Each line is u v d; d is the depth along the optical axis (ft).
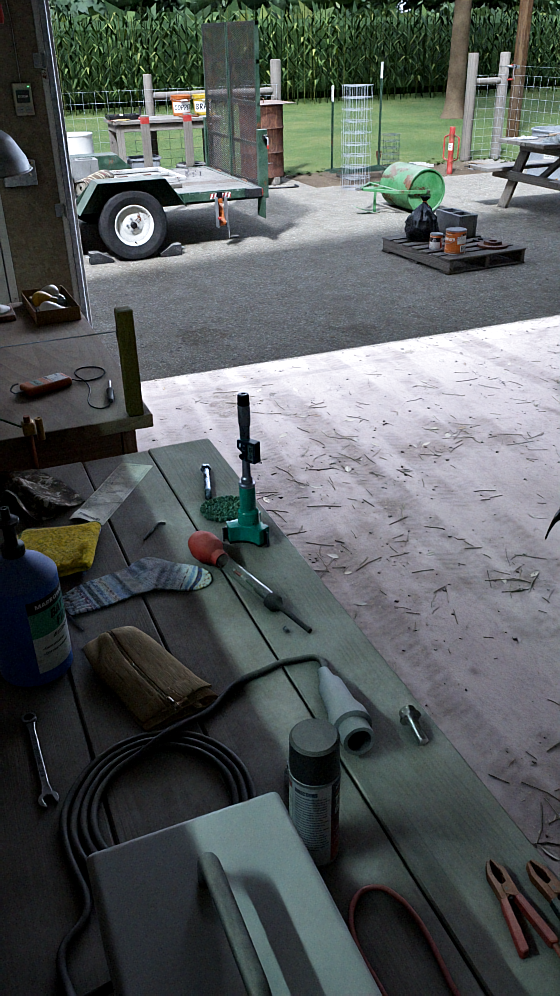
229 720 3.912
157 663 4.150
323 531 10.726
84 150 32.211
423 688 8.124
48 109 12.129
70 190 12.462
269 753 3.727
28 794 3.550
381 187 29.336
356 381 15.329
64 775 3.638
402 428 13.470
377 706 3.971
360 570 9.930
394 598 9.426
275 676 4.174
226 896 2.245
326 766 2.941
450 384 15.110
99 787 3.532
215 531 5.404
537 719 7.730
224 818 2.669
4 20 11.439
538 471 12.069
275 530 5.401
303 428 13.544
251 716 3.932
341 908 3.060
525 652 8.565
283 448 12.903
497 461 12.374
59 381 7.278
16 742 3.815
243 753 3.730
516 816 6.781
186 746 3.727
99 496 5.847
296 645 4.380
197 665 4.258
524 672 8.299
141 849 2.572
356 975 2.216
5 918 3.050
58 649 4.106
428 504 11.287
